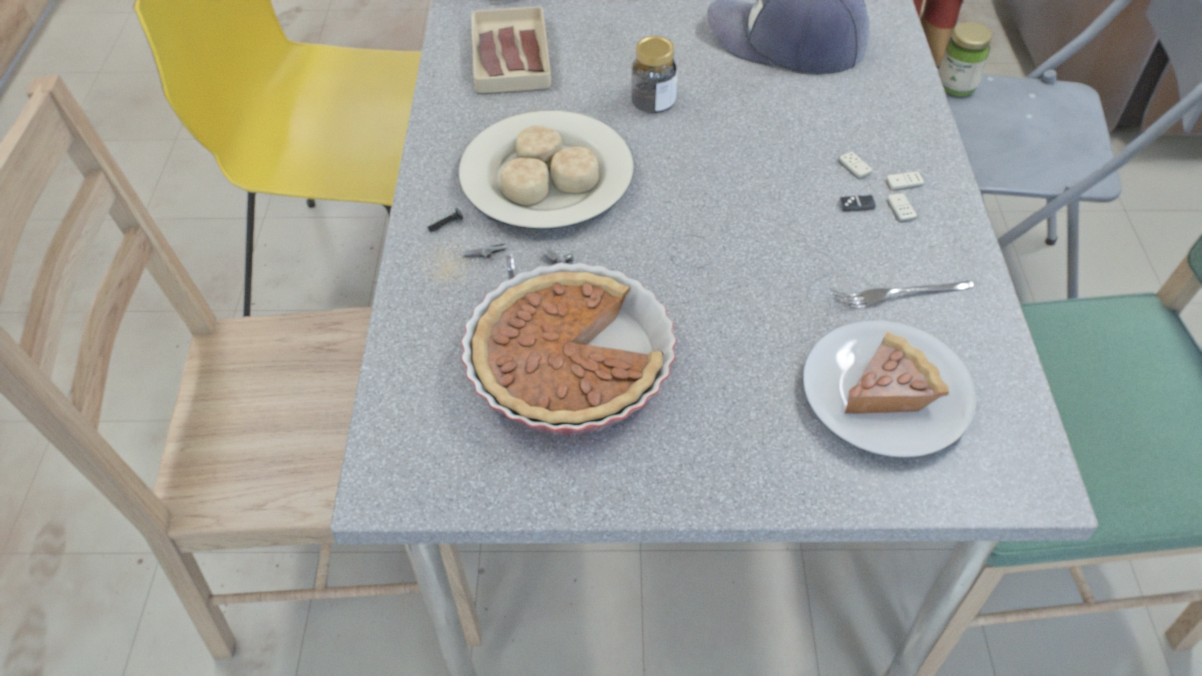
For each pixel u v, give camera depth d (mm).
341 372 1602
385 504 1111
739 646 1772
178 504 1451
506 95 1578
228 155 1894
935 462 1137
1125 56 2371
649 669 1748
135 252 1450
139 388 2154
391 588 1628
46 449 2057
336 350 1631
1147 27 2310
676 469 1135
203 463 1495
